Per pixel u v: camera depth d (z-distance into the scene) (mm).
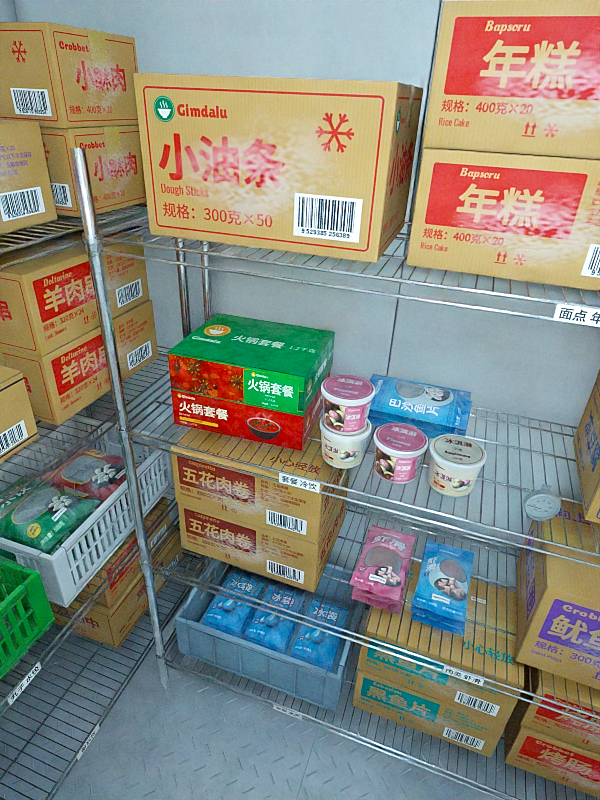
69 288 1063
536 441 1267
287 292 1308
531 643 1087
